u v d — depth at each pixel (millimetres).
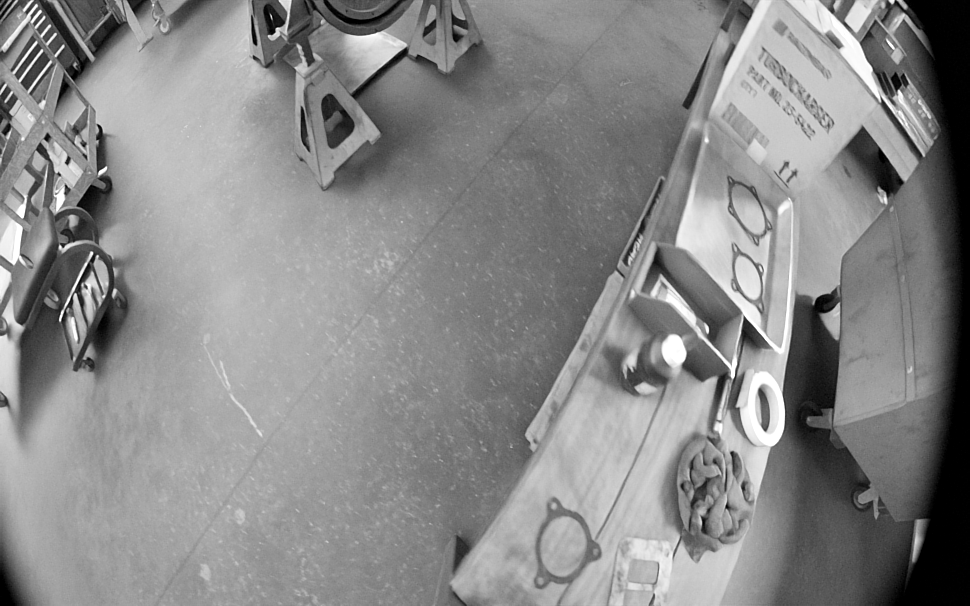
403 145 1136
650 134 1153
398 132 1161
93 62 2077
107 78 1783
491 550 386
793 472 659
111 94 1634
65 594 495
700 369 439
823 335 810
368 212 1034
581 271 940
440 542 695
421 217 1020
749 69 520
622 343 483
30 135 672
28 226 783
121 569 589
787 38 410
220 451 762
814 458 660
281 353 871
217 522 688
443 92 1237
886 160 1144
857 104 332
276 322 905
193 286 959
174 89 1464
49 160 1134
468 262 960
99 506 652
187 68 1538
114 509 658
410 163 1103
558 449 432
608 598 350
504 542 390
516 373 840
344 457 770
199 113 1327
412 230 1004
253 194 1091
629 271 569
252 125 1240
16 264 562
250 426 793
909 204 412
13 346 858
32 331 895
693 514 362
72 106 1760
